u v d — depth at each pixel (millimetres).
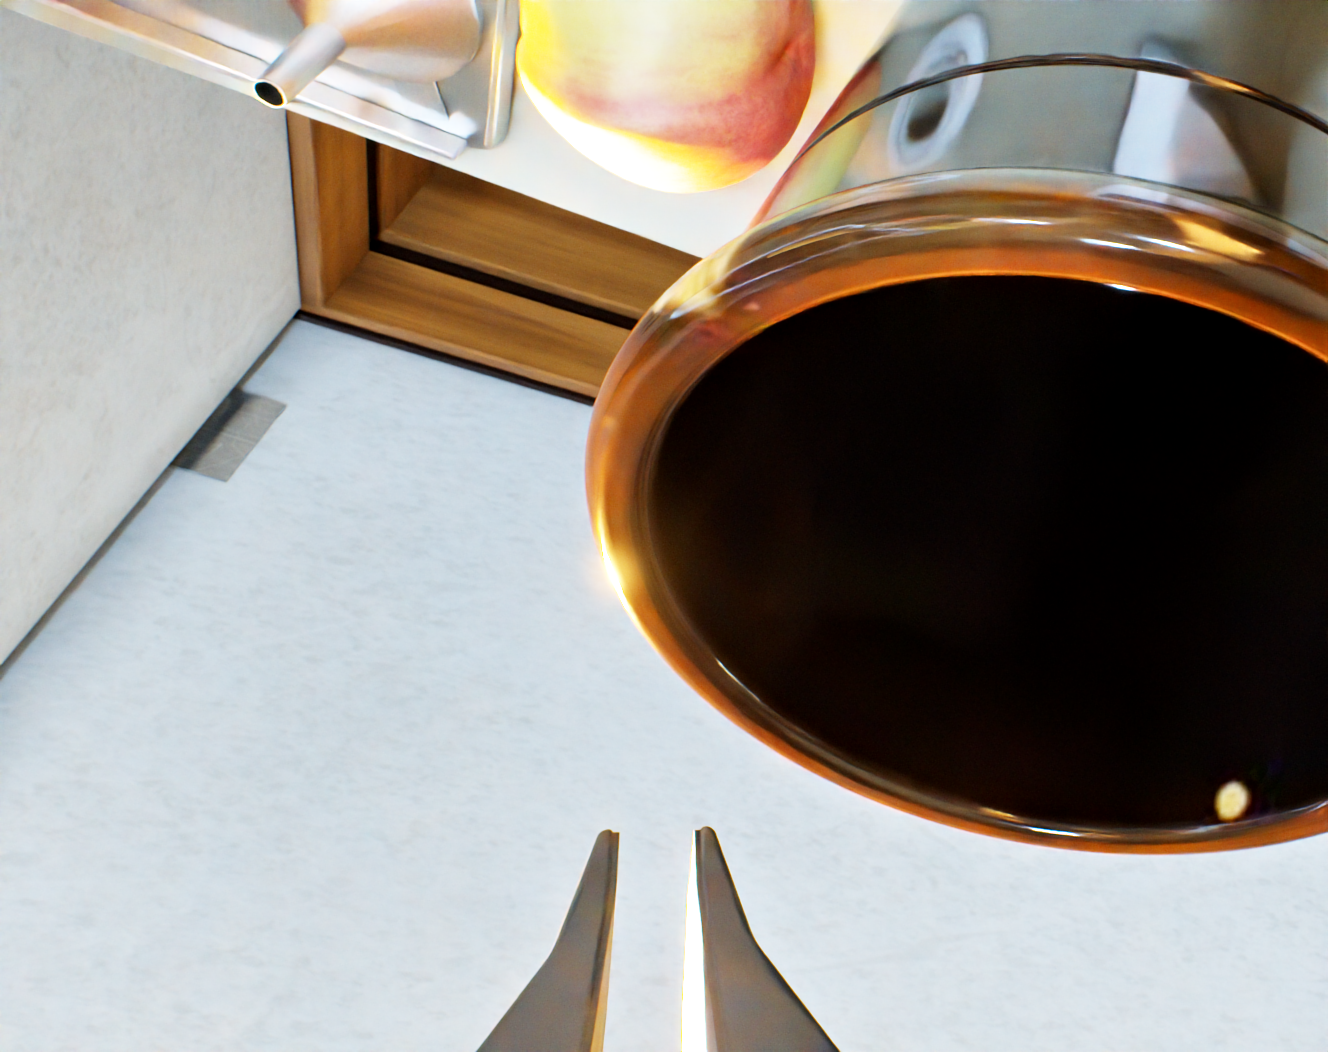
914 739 361
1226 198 247
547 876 811
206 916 742
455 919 781
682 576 310
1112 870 930
